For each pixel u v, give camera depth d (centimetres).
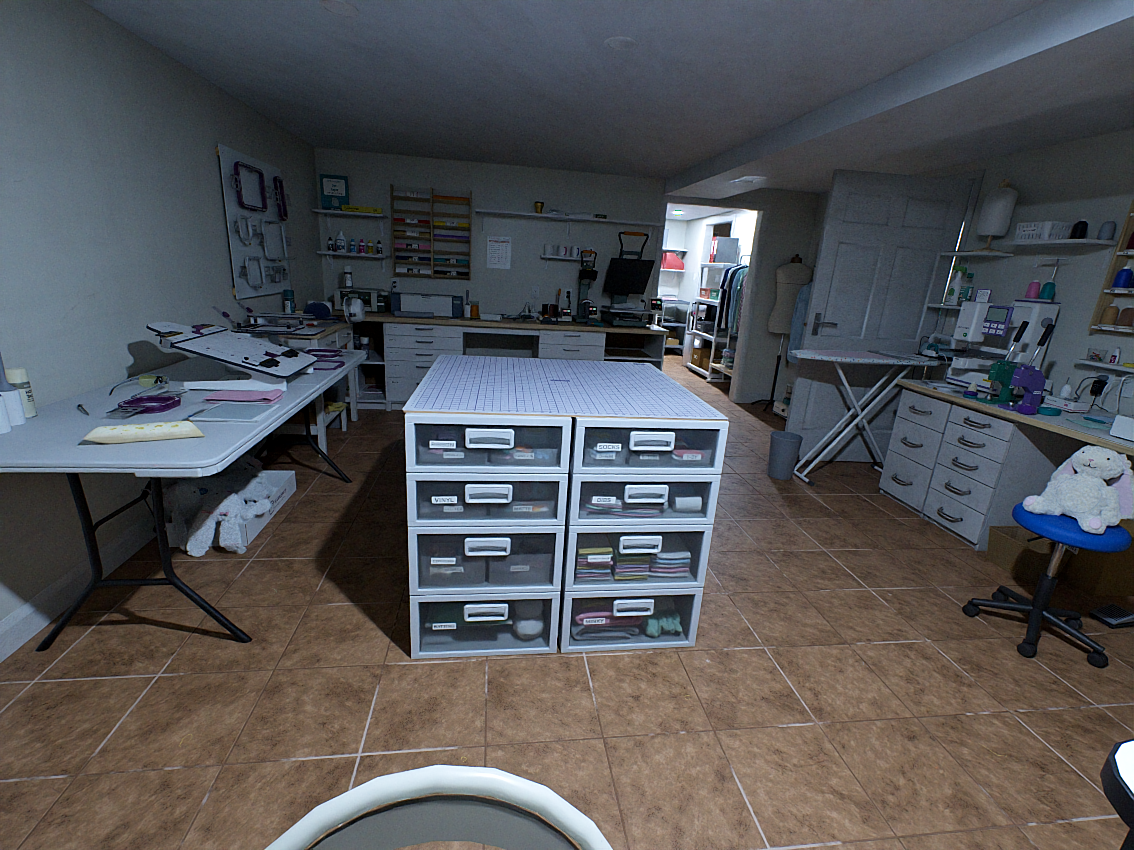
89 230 200.4
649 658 185.1
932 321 373.7
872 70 210.9
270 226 354.9
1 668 164.1
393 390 448.0
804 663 187.6
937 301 369.7
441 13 185.3
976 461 275.7
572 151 395.9
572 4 172.8
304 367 225.2
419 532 164.6
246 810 127.4
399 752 144.5
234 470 277.5
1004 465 263.0
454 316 454.2
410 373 445.7
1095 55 156.1
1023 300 294.4
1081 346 283.5
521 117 311.7
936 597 232.9
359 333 481.6
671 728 157.4
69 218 190.9
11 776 132.1
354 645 182.3
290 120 357.4
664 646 190.3
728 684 175.7
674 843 126.0
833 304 363.3
